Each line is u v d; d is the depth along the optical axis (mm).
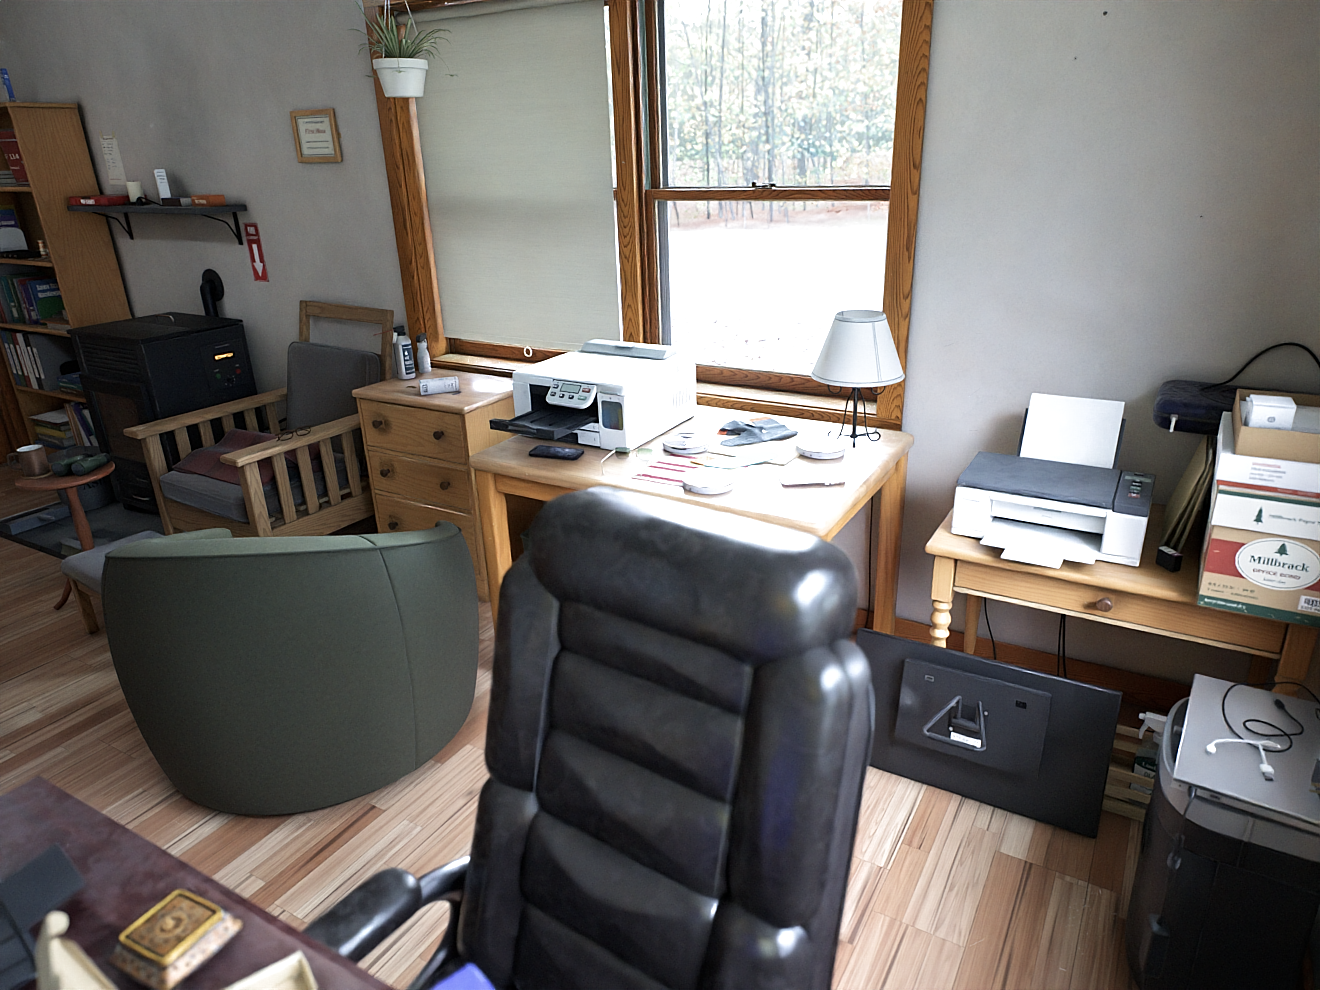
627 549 1048
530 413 2574
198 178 3944
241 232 3918
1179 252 2158
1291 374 2125
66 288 4266
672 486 2250
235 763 2113
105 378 3823
